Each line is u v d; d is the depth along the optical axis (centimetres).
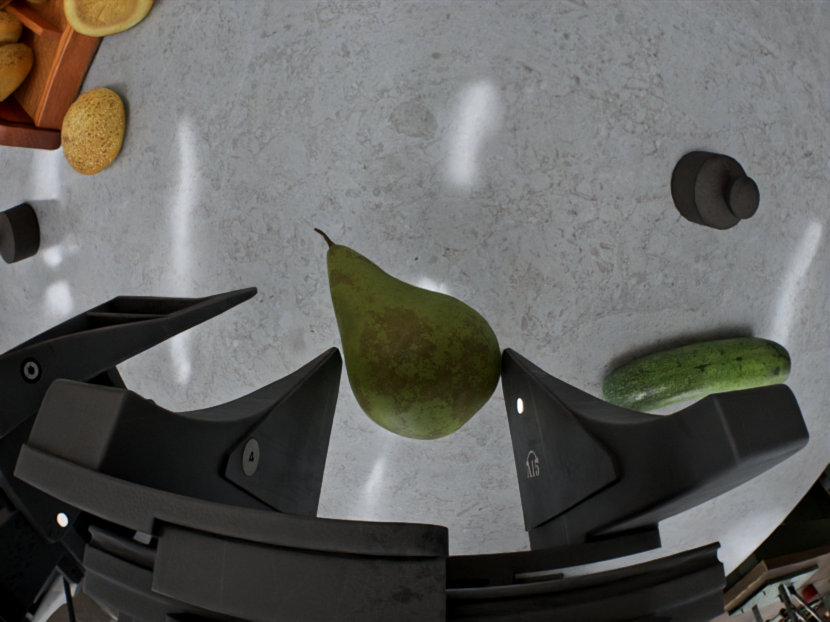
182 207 24.2
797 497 30.4
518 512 32.4
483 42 18.5
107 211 24.9
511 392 13.7
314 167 22.5
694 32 15.9
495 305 24.8
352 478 32.6
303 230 24.1
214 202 23.9
